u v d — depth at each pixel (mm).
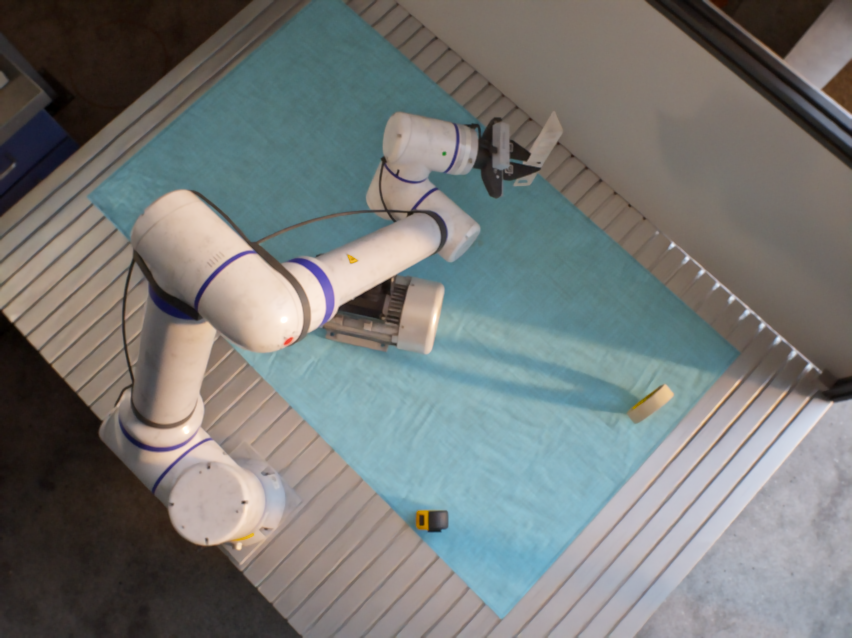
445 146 1425
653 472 1731
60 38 2837
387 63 1960
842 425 2521
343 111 1929
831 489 2474
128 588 2397
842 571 2416
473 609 1663
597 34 1465
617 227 1863
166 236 1023
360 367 1782
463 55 1947
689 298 1823
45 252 1844
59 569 2409
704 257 1797
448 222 1462
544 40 1618
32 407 2525
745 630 2375
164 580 2403
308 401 1763
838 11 1114
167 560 2417
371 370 1780
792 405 1766
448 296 1821
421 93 1941
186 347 1177
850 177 1242
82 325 1803
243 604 2388
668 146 1568
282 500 1677
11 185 2004
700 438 1748
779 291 1661
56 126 1968
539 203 1875
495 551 1689
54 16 2859
